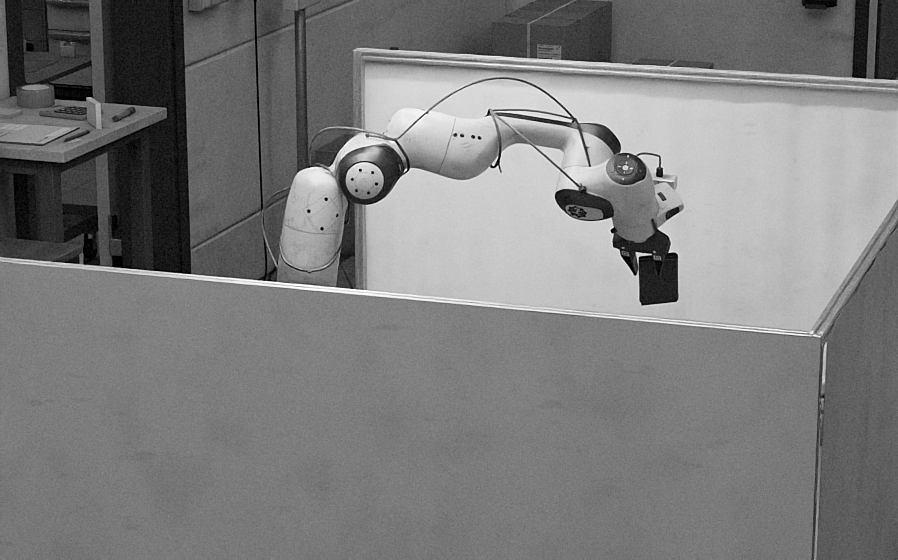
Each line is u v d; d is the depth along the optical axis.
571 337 3.286
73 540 3.629
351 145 4.413
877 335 3.632
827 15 10.710
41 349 3.556
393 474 3.430
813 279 4.997
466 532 3.417
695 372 3.246
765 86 4.922
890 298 3.728
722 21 10.878
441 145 4.384
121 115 6.736
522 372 3.323
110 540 3.606
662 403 3.274
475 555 3.423
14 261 3.543
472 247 5.219
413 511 3.433
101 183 8.254
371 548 3.473
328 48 9.254
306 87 8.757
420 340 3.360
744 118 4.956
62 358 3.551
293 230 4.439
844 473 3.423
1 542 3.663
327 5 9.206
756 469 3.250
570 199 4.413
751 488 3.259
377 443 3.426
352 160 4.350
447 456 3.393
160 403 3.513
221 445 3.503
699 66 10.699
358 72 5.167
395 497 3.439
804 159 4.940
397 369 3.385
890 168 4.887
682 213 5.051
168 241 8.176
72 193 10.116
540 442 3.339
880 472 3.801
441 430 3.384
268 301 3.421
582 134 4.456
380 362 3.391
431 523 3.427
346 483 3.455
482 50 10.932
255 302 3.427
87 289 3.508
